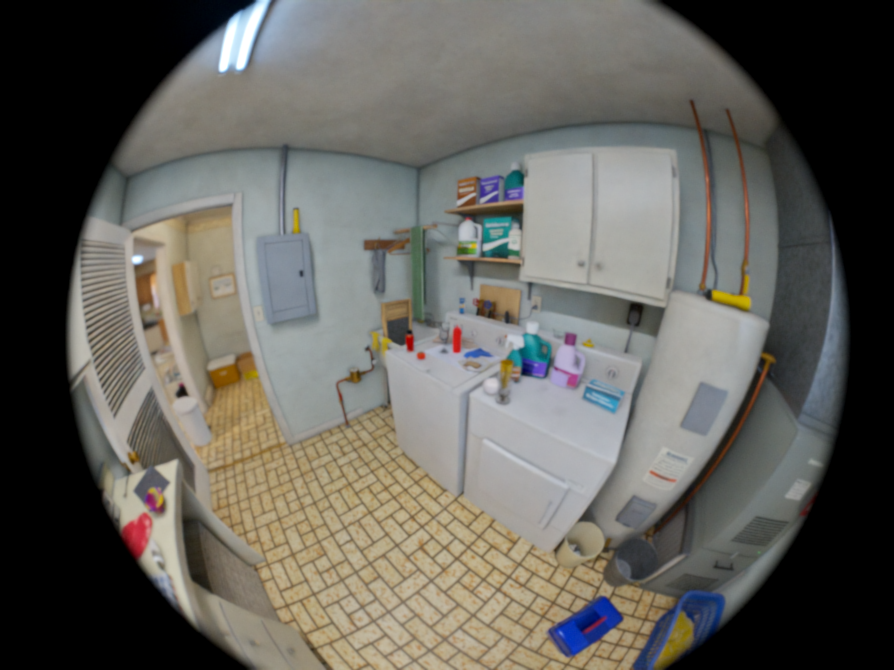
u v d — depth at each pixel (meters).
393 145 1.387
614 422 0.834
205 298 2.147
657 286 0.747
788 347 0.297
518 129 1.131
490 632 0.542
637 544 0.750
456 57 0.518
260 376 1.400
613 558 0.713
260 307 1.308
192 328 1.869
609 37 0.227
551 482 0.816
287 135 0.906
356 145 1.299
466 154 1.537
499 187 1.337
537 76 0.593
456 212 1.527
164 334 2.904
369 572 0.839
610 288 0.896
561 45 0.361
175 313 1.365
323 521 1.092
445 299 2.118
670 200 0.602
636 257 0.780
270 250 1.185
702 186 0.612
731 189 0.486
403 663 0.338
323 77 0.509
